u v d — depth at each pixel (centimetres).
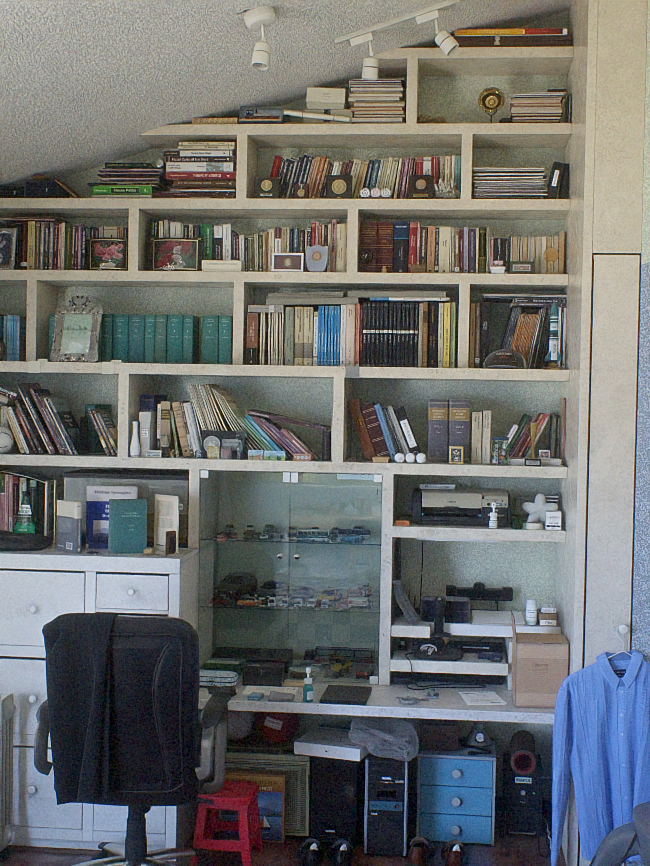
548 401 562.4
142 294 579.4
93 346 540.6
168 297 578.2
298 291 572.2
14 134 495.4
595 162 473.5
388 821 509.7
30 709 505.6
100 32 415.4
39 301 557.7
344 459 533.5
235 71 500.4
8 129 486.6
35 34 400.9
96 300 581.6
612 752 476.1
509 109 560.6
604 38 472.0
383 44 524.0
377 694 510.5
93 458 536.6
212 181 547.7
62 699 429.3
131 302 580.0
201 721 441.5
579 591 478.3
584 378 475.9
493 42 532.4
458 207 534.3
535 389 562.8
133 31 424.0
